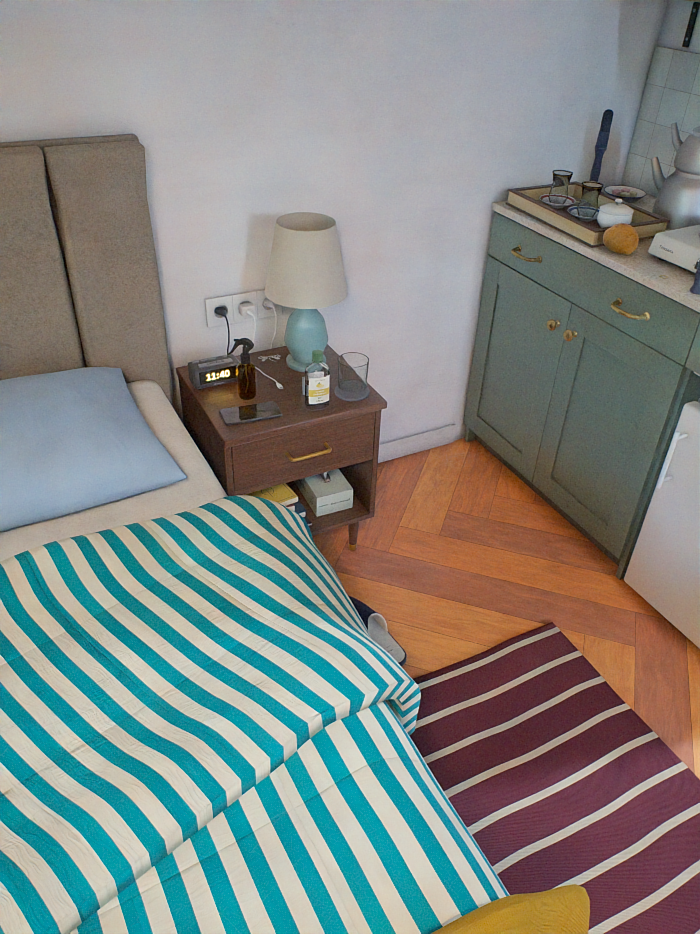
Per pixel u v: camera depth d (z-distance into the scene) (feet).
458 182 7.259
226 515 4.686
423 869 3.068
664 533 6.575
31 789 3.217
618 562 7.508
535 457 7.971
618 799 5.498
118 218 5.703
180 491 5.160
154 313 6.247
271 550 4.429
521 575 7.369
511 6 6.546
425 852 3.124
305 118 6.236
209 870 3.071
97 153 5.381
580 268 6.711
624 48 7.313
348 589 7.132
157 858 3.029
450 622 6.842
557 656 6.530
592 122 7.611
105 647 3.842
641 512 6.870
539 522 8.033
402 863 3.090
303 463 6.488
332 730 3.578
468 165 7.208
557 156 7.638
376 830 3.200
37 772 3.280
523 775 5.623
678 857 5.175
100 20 5.216
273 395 6.470
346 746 3.508
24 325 5.796
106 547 4.426
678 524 6.407
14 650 3.804
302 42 5.904
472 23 6.464
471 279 7.986
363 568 7.370
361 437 6.640
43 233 5.525
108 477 4.841
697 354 5.830
